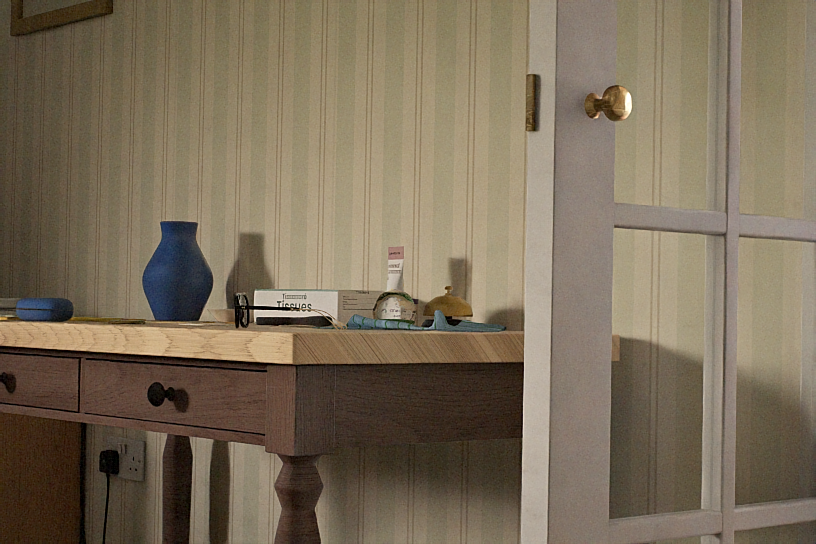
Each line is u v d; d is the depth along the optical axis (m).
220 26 3.198
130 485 3.398
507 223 2.573
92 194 3.552
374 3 2.840
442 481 2.670
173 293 3.014
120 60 3.480
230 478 3.125
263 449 3.047
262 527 3.042
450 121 2.682
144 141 3.397
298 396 1.980
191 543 3.220
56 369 2.464
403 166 2.768
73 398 2.423
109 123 3.507
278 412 2.003
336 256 2.899
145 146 3.394
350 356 2.012
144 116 3.400
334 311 2.667
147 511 3.345
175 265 3.018
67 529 3.494
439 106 2.704
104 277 3.503
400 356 2.068
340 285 2.888
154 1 3.384
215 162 3.196
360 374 2.075
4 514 3.394
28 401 2.527
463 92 2.660
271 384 2.016
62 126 3.661
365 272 2.836
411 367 2.135
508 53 2.583
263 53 3.086
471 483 2.618
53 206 3.682
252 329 2.108
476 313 2.621
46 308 2.538
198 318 3.066
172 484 3.111
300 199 2.984
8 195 3.847
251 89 3.112
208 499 3.180
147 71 3.397
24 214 3.784
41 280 3.713
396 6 2.795
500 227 2.585
